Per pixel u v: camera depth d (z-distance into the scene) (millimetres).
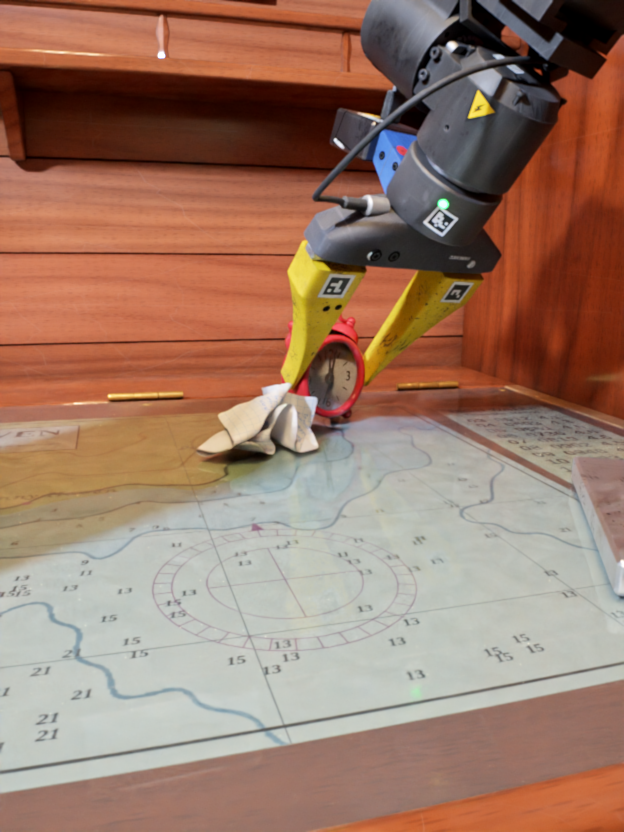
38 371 683
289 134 696
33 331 674
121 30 635
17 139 607
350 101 656
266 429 427
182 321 709
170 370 717
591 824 115
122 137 656
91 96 641
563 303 607
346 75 602
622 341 537
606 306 553
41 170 644
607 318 552
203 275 705
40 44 620
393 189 382
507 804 117
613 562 250
